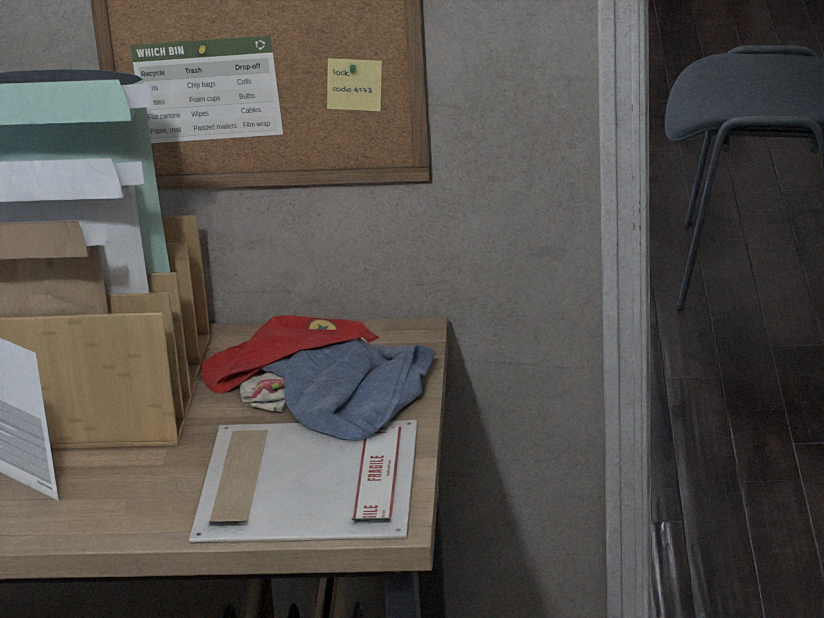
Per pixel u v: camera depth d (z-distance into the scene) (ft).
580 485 10.627
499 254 10.057
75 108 8.506
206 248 10.120
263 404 9.388
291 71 9.648
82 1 9.577
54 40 9.671
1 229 8.532
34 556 8.439
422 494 8.679
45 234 8.533
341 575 8.557
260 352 9.715
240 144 9.827
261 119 9.762
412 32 9.512
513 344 10.276
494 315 10.209
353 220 10.013
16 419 8.781
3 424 8.871
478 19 9.523
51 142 8.948
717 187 18.861
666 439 14.840
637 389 10.307
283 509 8.597
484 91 9.681
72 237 8.534
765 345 16.047
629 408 10.367
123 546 8.446
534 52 9.582
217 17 9.546
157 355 8.959
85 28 9.636
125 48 9.637
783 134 16.044
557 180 9.866
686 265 17.418
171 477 8.921
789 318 16.435
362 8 9.492
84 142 8.961
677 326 16.420
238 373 9.668
